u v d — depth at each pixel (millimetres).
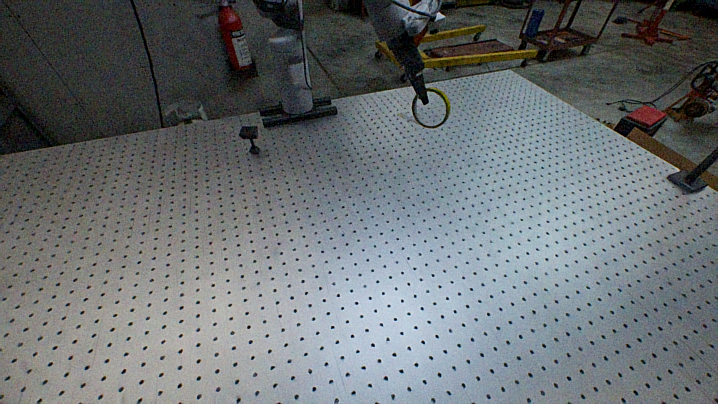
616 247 606
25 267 548
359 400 416
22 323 479
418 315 501
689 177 731
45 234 600
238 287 529
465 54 3132
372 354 458
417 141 847
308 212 655
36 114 1501
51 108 1507
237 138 840
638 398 425
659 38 3778
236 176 730
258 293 522
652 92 2818
